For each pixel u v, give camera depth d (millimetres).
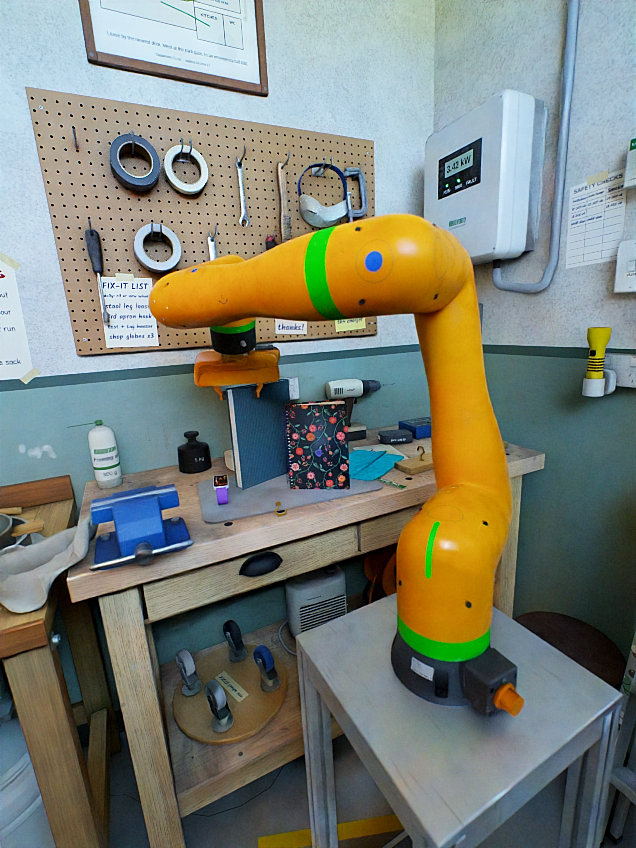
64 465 1171
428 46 1398
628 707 947
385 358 1569
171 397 1261
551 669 620
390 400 1618
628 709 949
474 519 580
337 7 1248
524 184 1101
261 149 1212
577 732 527
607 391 1016
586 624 1177
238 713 1157
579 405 1143
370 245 492
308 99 1264
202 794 1020
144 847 1086
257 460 1083
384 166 1415
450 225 1254
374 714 564
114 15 1017
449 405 680
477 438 671
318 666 647
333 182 1325
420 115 1435
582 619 1233
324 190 1317
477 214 1160
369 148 1355
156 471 1253
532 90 1128
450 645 558
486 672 539
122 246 1109
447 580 534
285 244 584
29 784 894
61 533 776
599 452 1113
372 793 1182
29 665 722
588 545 1181
